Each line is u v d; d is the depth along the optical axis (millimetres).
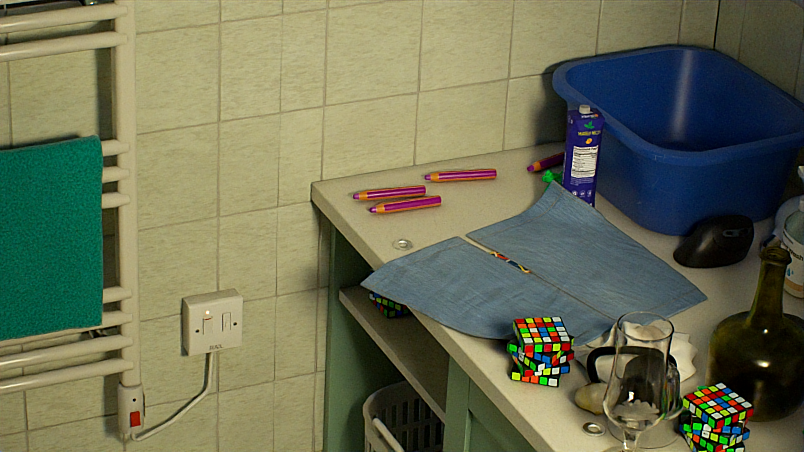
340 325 3002
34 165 2573
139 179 2755
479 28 2893
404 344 2835
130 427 2843
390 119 2897
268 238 2897
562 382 2426
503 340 2508
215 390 2979
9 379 2727
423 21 2846
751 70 2959
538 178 2929
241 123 2788
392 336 2853
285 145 2837
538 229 2777
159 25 2660
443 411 2684
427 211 2816
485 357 2469
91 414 2899
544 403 2381
